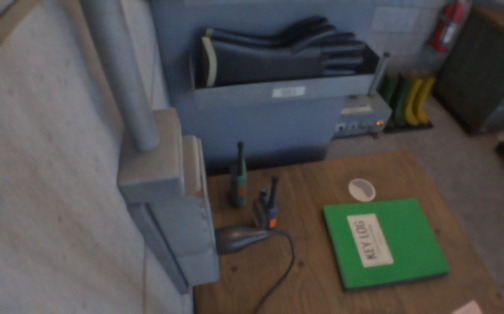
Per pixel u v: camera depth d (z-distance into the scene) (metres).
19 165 0.088
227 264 0.573
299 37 0.498
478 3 1.851
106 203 0.167
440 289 0.545
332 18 0.540
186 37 0.513
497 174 1.916
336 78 0.557
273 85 0.539
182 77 0.576
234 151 0.786
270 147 0.805
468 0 1.749
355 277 0.544
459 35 2.077
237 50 0.484
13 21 0.087
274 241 0.610
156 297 0.253
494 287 0.542
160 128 0.226
